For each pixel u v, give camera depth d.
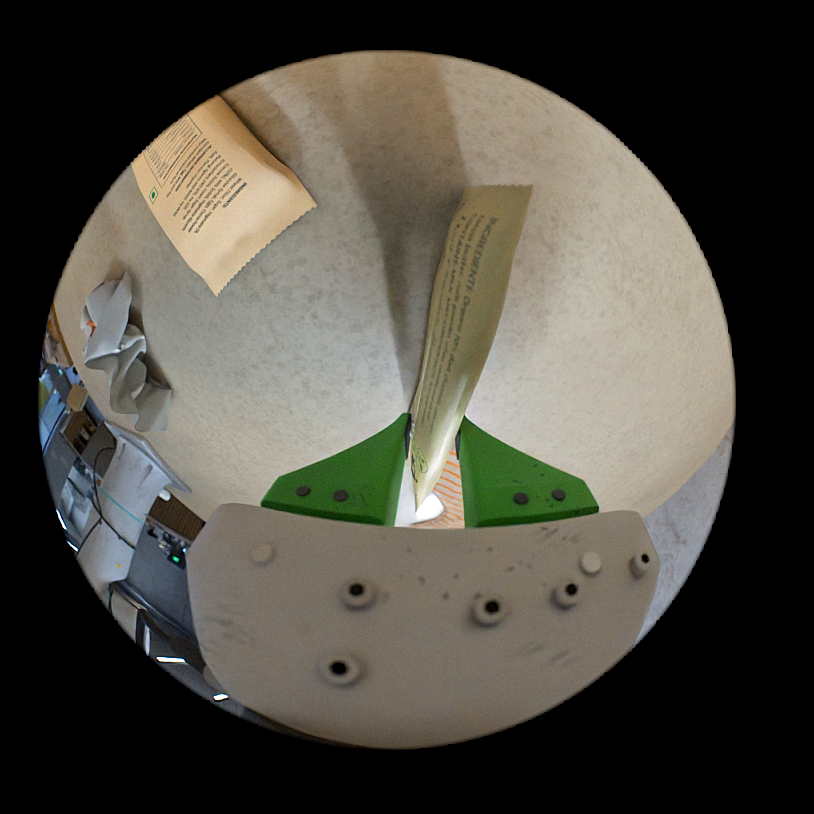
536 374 0.141
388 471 0.080
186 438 0.256
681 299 0.073
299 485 0.073
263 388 0.176
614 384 0.134
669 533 0.245
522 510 0.056
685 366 0.103
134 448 0.300
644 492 0.253
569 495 0.056
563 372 0.136
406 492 0.259
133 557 2.755
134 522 0.260
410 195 0.085
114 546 0.192
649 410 0.142
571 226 0.078
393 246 0.103
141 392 0.161
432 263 0.106
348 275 0.115
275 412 0.193
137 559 2.774
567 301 0.105
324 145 0.069
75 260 0.072
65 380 1.947
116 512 0.227
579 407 0.153
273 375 0.166
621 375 0.128
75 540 1.386
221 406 0.198
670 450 0.176
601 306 0.101
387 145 0.069
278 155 0.071
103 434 2.261
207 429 0.230
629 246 0.072
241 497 0.363
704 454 0.176
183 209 0.066
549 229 0.083
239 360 0.159
